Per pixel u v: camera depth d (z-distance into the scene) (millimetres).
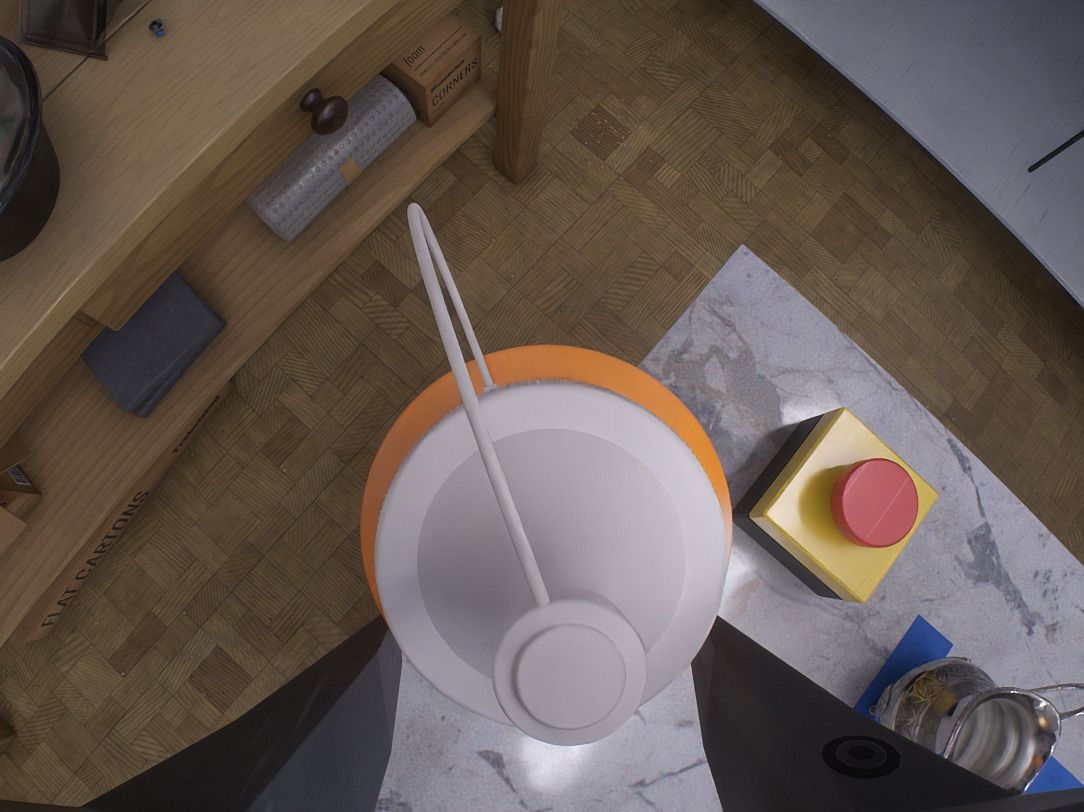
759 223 1318
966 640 413
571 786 385
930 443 428
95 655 1121
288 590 1165
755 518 372
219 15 503
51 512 970
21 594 949
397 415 1220
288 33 504
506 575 74
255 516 1178
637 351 1266
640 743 391
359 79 622
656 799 387
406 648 88
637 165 1316
